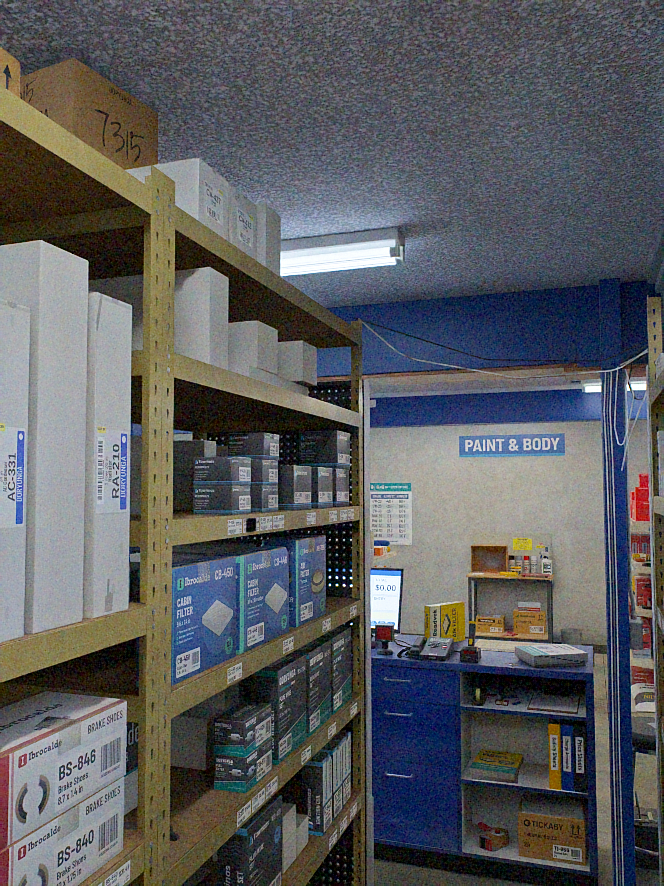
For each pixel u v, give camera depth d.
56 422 1.055
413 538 9.139
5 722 1.088
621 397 3.263
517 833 3.749
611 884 3.499
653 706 5.679
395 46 1.567
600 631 8.394
